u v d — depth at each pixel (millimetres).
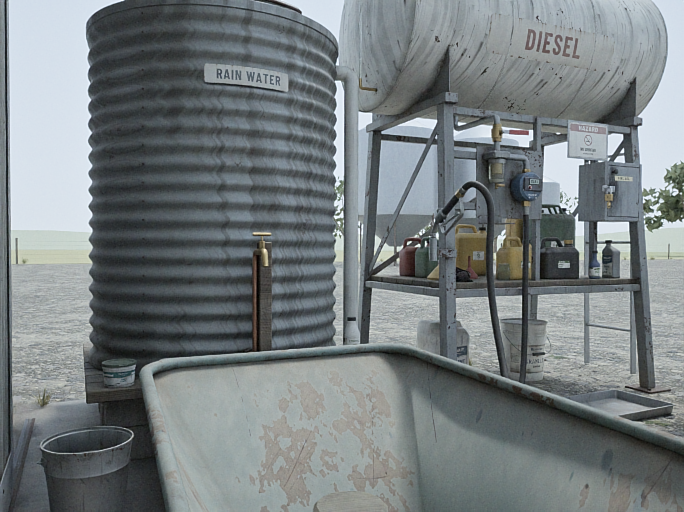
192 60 2398
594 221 3580
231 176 2433
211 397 1090
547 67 3376
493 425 1008
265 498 993
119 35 2457
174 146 2393
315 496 1023
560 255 3522
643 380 3610
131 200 2445
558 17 3323
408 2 2980
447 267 3035
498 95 3407
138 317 2454
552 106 3601
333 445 1101
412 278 3535
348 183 3102
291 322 2582
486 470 976
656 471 766
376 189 3858
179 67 2383
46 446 1851
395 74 3121
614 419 832
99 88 2587
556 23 3316
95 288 2619
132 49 2433
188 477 808
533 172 3197
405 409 1196
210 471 994
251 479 1008
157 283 2432
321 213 2754
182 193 2410
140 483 2155
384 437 1147
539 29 3270
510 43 3215
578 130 3463
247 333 2460
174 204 2402
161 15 2391
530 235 3870
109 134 2513
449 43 3082
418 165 3343
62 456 1730
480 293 3126
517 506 900
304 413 1128
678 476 743
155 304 2436
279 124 2528
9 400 1965
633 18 3584
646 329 3599
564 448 884
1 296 1761
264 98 2479
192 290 2411
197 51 2385
